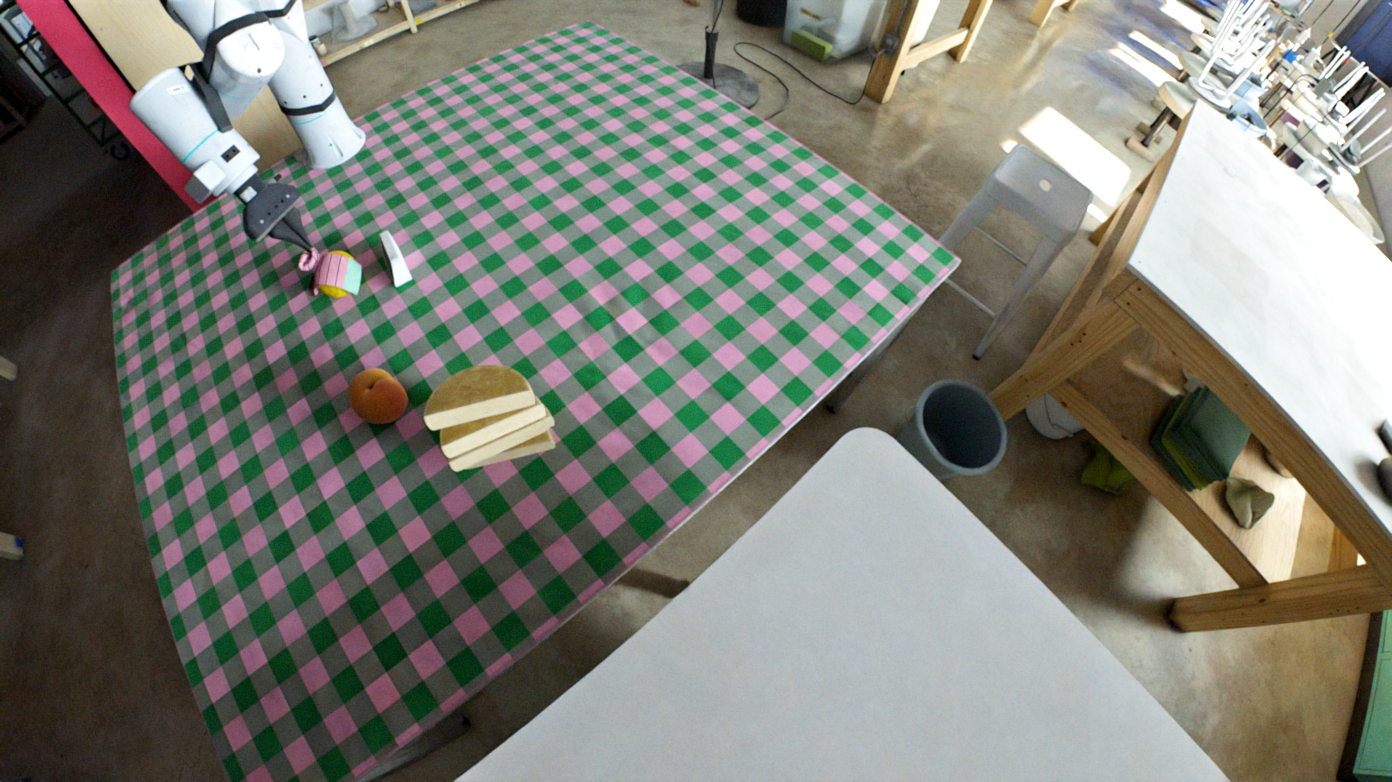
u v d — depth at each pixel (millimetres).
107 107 1104
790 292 849
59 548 1170
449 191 953
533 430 637
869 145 2240
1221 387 814
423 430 706
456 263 860
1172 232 932
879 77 2338
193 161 559
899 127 2339
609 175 980
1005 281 1862
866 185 2090
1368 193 2914
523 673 1168
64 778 831
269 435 688
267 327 785
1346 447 665
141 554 1207
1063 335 1155
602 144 1030
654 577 1304
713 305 830
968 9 2545
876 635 479
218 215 929
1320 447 665
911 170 2167
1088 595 1271
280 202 688
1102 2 4073
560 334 794
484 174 978
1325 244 1010
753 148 1039
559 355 775
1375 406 720
